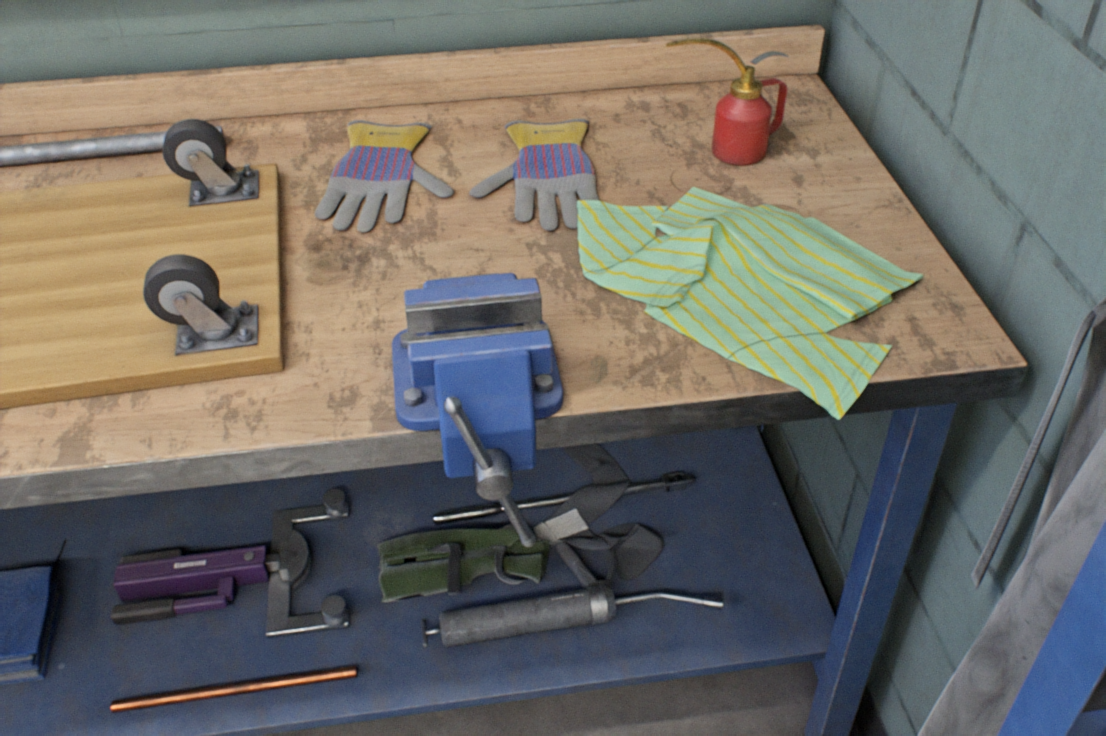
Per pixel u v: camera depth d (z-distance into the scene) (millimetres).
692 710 1843
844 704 1657
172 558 1771
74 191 1371
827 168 1442
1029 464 1121
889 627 1645
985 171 1229
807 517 1974
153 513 1907
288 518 1879
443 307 982
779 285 1246
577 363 1150
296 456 1075
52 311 1187
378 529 1874
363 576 1799
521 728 1821
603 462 1979
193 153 1314
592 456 1998
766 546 1838
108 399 1115
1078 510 875
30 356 1130
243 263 1251
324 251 1309
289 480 1963
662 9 1578
